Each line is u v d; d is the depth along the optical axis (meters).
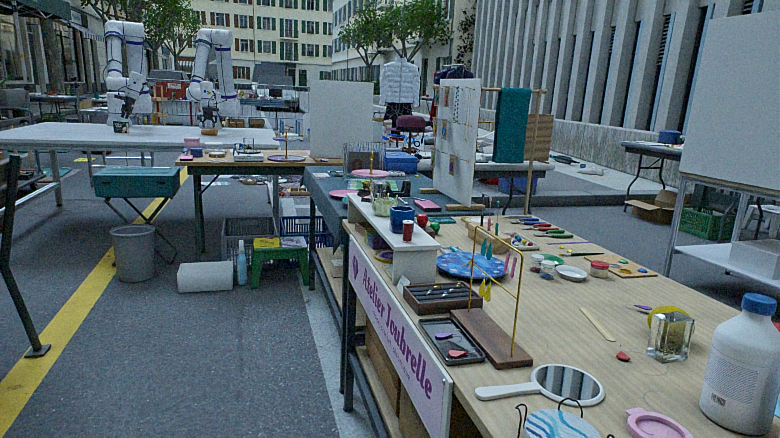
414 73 8.106
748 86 2.892
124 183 3.098
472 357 0.889
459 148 2.025
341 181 2.463
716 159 3.081
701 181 3.197
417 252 1.198
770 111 2.784
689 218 4.710
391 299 1.144
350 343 1.846
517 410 0.754
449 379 0.828
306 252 3.042
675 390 0.830
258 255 2.967
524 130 3.357
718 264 3.142
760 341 0.703
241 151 3.123
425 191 2.265
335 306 2.219
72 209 4.536
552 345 0.953
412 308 1.075
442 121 2.137
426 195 2.231
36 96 8.921
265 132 4.609
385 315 1.196
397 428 1.422
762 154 2.828
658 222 5.056
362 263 1.428
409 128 3.266
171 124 12.724
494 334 0.954
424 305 1.044
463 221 1.815
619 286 1.268
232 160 3.075
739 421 0.727
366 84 3.202
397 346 1.104
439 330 0.982
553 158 8.357
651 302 1.179
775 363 0.700
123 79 4.018
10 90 10.792
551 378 0.830
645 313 1.117
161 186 3.157
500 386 0.798
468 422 1.172
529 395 0.793
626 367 0.891
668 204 5.248
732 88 2.978
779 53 2.737
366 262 1.380
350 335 1.838
